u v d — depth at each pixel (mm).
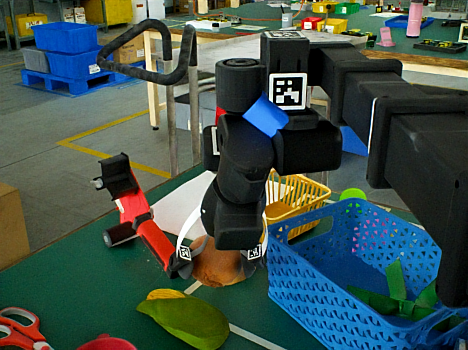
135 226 877
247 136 436
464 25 2645
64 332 738
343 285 821
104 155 3310
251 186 424
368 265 870
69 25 4970
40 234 2428
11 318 766
